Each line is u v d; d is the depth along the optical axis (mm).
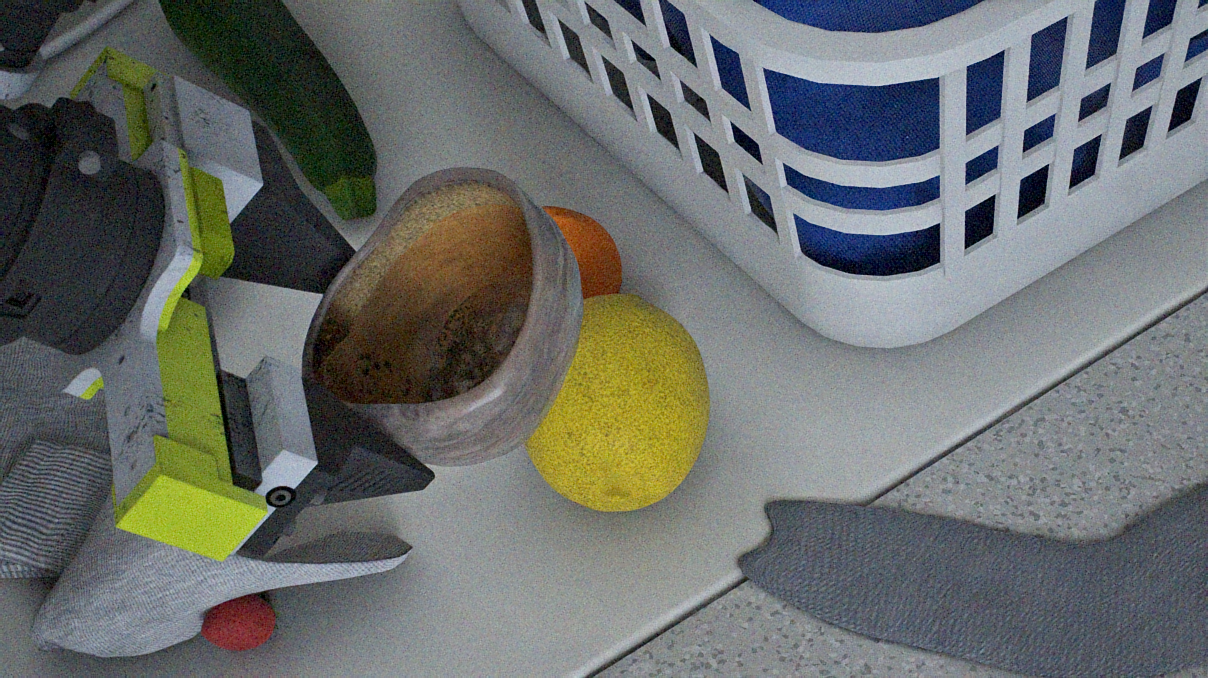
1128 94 884
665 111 1040
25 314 588
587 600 840
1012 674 810
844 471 883
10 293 582
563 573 850
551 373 666
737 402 911
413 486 658
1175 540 846
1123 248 970
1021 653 813
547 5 962
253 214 680
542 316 652
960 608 827
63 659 827
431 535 865
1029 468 881
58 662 826
